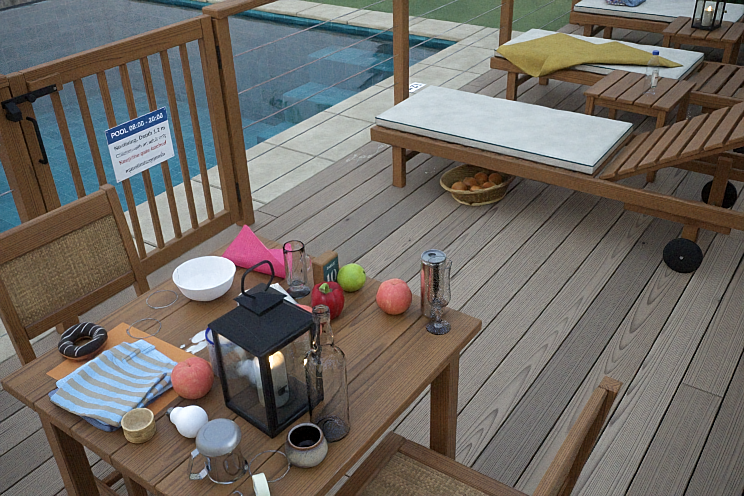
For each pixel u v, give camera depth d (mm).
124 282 2132
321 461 1313
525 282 3121
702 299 2976
